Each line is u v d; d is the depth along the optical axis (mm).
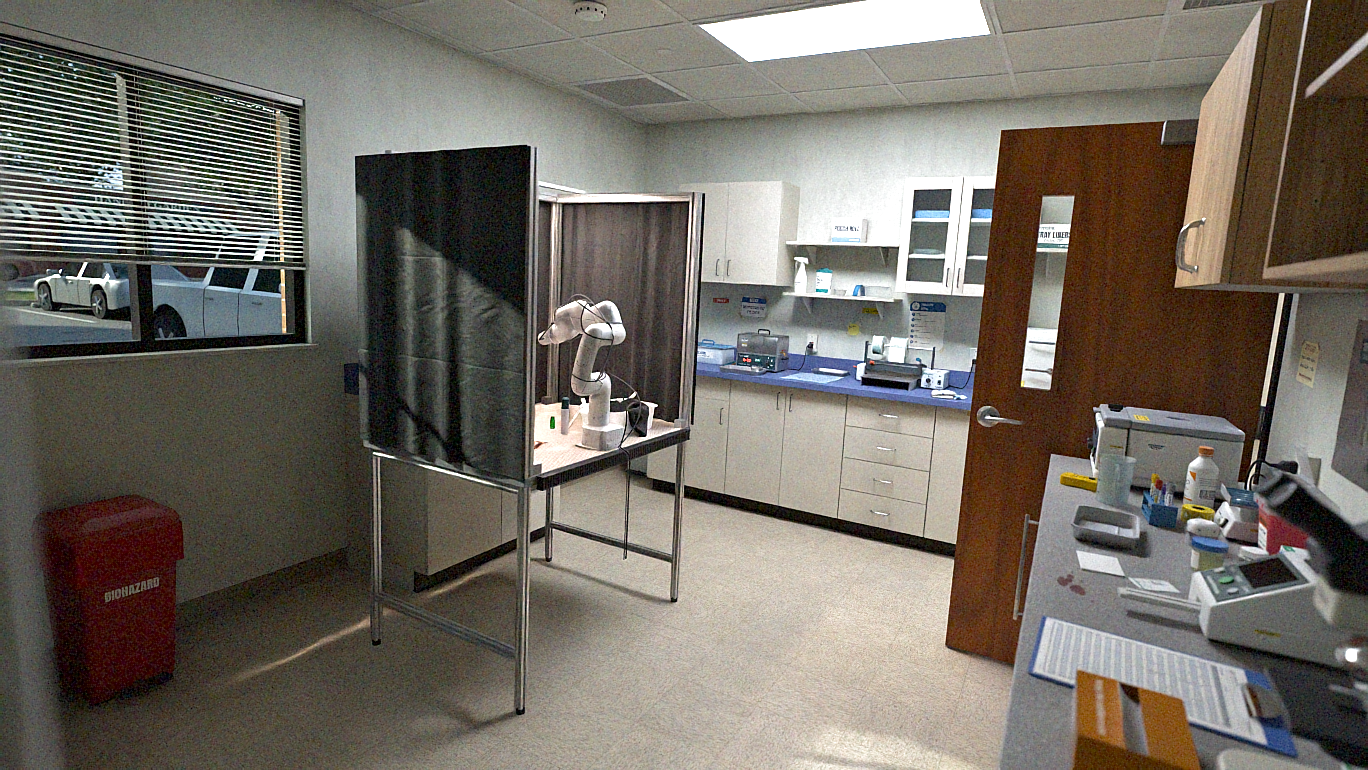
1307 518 672
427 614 2508
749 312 4887
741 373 4304
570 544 3769
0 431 121
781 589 3351
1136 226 2419
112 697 2272
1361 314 1646
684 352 3003
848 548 3919
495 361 2167
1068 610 1267
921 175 4239
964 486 2785
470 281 2188
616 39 3324
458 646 2701
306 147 2956
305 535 3149
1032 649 1120
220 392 2764
